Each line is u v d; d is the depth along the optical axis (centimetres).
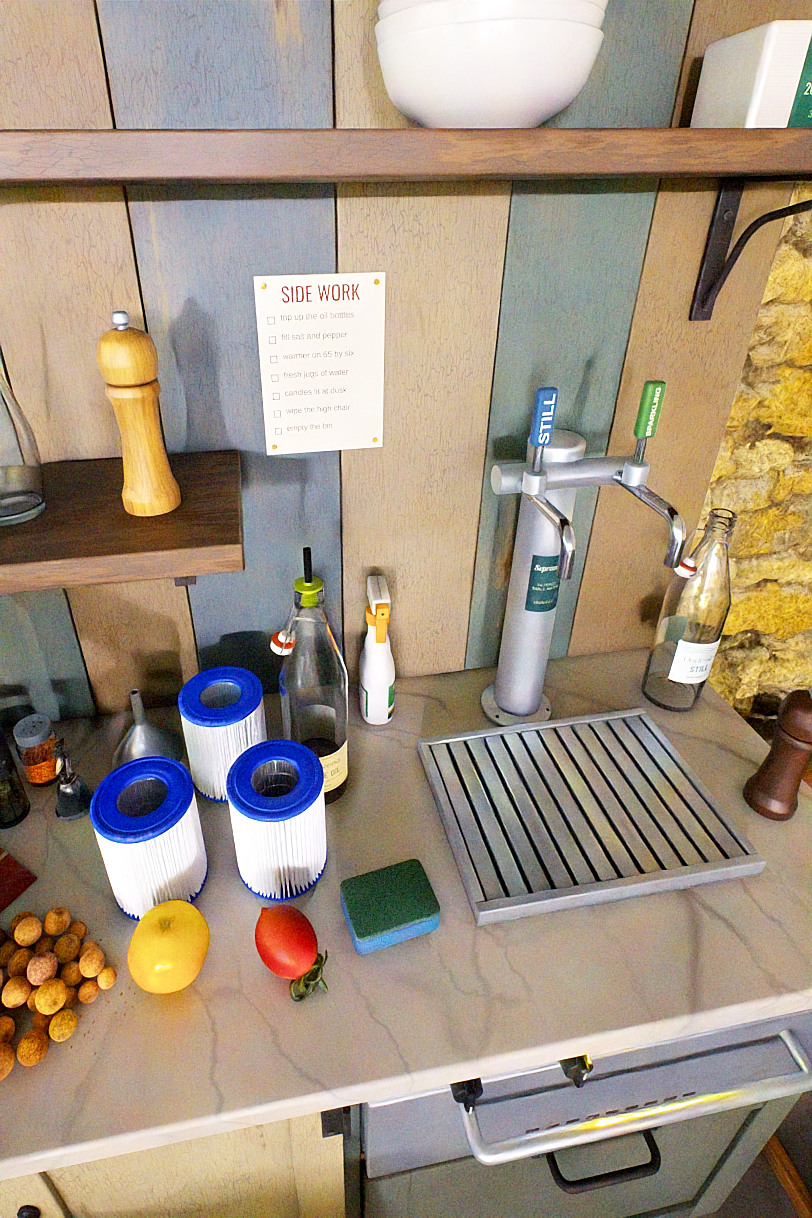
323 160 44.3
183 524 61.0
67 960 63.1
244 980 62.9
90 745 90.0
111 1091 55.2
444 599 95.3
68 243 65.7
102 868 73.6
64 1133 52.8
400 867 69.8
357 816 79.2
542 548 78.7
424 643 98.7
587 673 101.9
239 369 74.6
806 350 92.8
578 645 104.5
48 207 64.0
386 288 72.8
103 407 74.1
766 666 124.5
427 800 81.1
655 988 61.7
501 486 71.6
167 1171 65.1
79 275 67.3
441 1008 60.5
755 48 55.4
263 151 43.5
